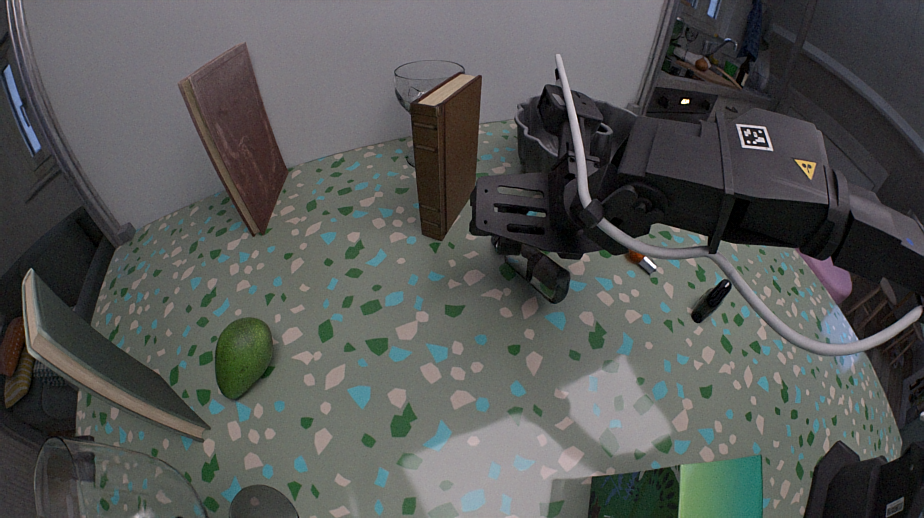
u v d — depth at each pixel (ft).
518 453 0.771
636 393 0.881
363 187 1.480
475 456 0.764
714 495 0.335
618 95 2.197
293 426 0.768
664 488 0.401
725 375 0.898
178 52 0.822
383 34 1.287
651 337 1.013
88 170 0.814
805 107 5.476
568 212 0.674
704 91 3.045
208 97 0.769
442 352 0.966
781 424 0.730
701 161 0.367
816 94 4.720
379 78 1.463
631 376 0.920
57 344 0.220
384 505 0.657
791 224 0.309
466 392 0.886
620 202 0.475
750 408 0.799
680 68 3.239
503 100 1.881
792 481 0.564
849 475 0.382
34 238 1.516
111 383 0.361
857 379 0.754
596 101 1.600
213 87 0.788
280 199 1.416
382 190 1.467
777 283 1.195
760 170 0.312
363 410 0.828
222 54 0.857
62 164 0.618
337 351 0.942
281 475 0.665
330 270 1.149
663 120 0.441
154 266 1.092
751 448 0.699
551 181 0.785
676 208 0.428
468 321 1.042
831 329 0.985
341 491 0.667
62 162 0.616
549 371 0.935
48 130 0.444
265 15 0.949
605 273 1.197
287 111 1.360
